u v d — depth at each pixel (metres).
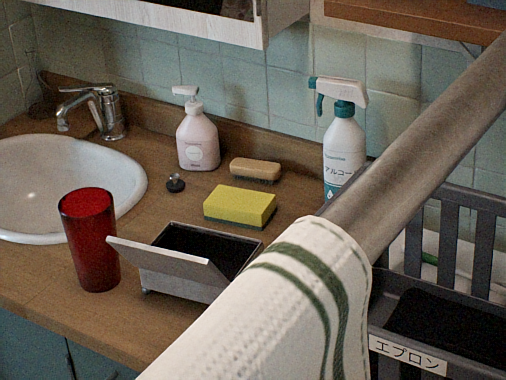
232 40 1.469
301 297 0.273
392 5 1.170
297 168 1.707
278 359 0.259
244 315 0.263
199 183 1.705
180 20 1.512
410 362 0.982
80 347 1.441
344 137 1.499
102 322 1.392
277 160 1.726
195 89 1.666
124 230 1.594
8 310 1.477
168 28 1.537
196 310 1.400
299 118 1.663
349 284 0.287
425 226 1.618
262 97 1.690
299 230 0.294
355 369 0.313
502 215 1.196
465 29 1.106
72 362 1.480
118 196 1.828
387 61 1.495
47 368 1.541
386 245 0.318
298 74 1.615
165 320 1.386
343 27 1.514
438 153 0.346
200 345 0.252
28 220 1.873
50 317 1.410
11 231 1.597
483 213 1.211
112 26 1.826
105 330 1.376
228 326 0.258
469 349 1.224
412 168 0.334
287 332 0.265
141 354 1.326
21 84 1.979
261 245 1.416
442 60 1.436
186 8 1.489
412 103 1.508
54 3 1.670
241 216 1.563
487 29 1.090
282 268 0.279
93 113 1.811
